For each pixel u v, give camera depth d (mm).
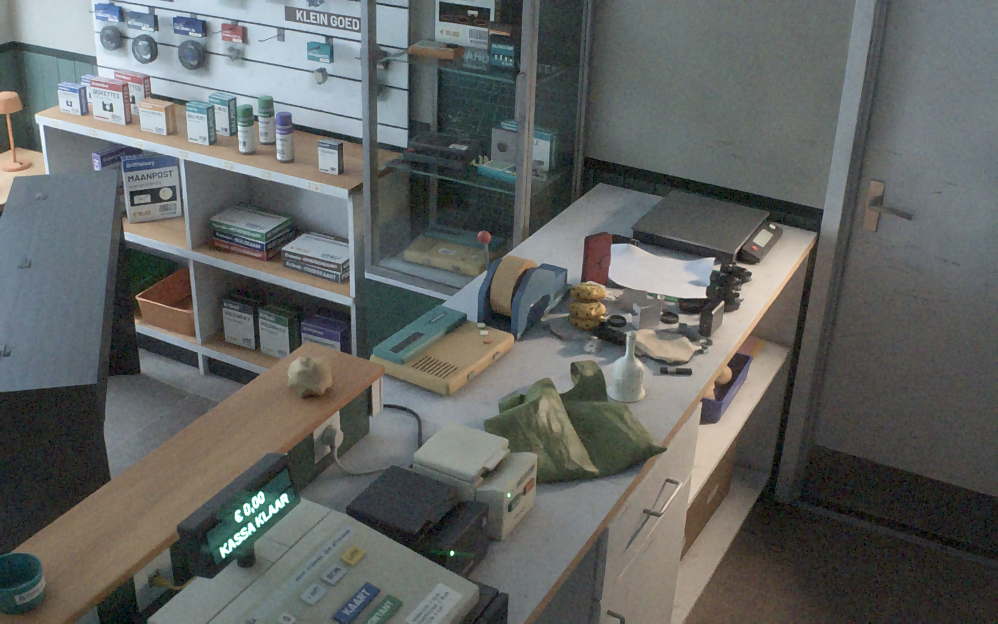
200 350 4179
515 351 2626
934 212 3159
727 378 3199
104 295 3095
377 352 2503
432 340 2556
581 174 3534
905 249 3241
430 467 2041
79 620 1678
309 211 4114
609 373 2556
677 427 2410
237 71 3996
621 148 3470
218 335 4241
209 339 4213
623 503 2205
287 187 4117
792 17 3072
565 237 3174
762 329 3452
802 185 3250
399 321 3595
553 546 2036
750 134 3262
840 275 3341
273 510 1696
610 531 2151
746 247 3072
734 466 3672
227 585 1663
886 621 3212
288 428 2059
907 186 3166
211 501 1627
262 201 4200
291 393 2160
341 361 2267
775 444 3593
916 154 3119
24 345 2849
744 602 3274
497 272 2649
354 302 3741
